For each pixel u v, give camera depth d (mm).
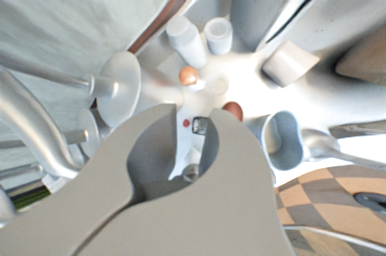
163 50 267
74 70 179
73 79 96
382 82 181
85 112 194
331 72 199
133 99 143
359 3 186
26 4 128
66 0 129
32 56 154
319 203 975
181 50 191
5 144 137
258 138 214
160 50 261
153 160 63
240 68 259
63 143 69
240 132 54
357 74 182
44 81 178
